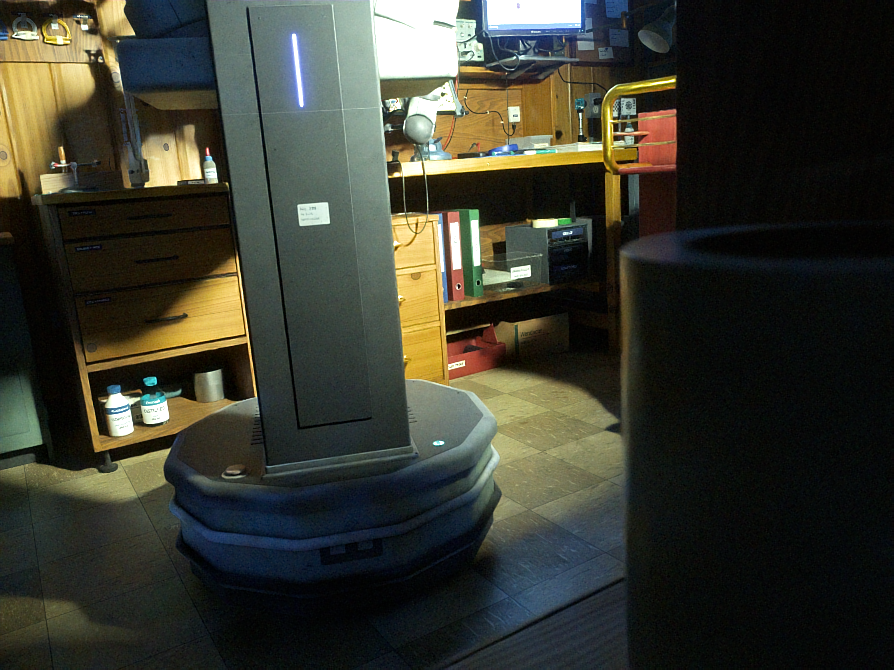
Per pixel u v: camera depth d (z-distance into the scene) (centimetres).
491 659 41.3
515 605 121.2
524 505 156.7
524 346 270.6
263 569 116.0
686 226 45.6
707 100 42.7
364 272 112.4
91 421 186.3
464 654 41.8
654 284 19.1
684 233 25.1
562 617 44.6
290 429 115.1
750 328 16.9
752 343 16.9
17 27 213.7
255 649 114.7
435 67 117.3
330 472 116.2
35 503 176.1
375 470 115.7
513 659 41.1
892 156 34.6
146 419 198.3
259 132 105.0
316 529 112.5
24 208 223.2
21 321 192.4
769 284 16.4
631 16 343.1
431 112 179.1
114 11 228.0
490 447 138.6
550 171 294.9
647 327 19.7
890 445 16.0
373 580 114.6
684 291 18.1
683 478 19.2
